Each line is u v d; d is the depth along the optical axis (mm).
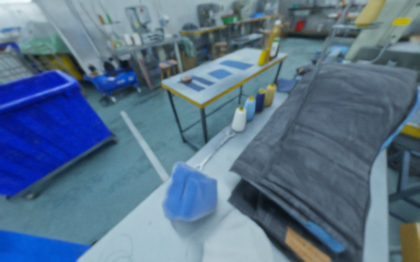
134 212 353
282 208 288
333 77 347
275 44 1026
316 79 366
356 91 312
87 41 2011
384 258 259
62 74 1195
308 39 4539
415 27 3415
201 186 266
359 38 736
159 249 295
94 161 1407
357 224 216
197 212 241
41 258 459
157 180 1195
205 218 331
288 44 4261
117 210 1038
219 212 338
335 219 212
